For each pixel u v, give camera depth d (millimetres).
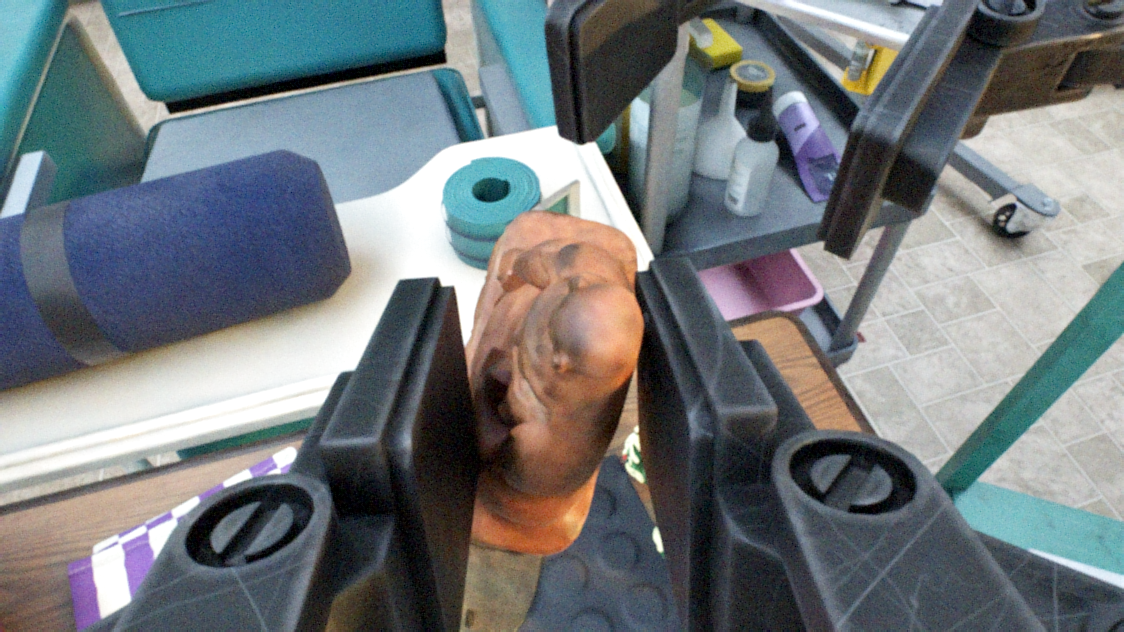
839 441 57
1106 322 694
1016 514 972
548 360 61
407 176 802
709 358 65
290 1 981
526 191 488
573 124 139
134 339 418
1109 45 121
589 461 79
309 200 423
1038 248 1513
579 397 62
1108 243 1520
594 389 61
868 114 101
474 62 2032
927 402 1266
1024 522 965
